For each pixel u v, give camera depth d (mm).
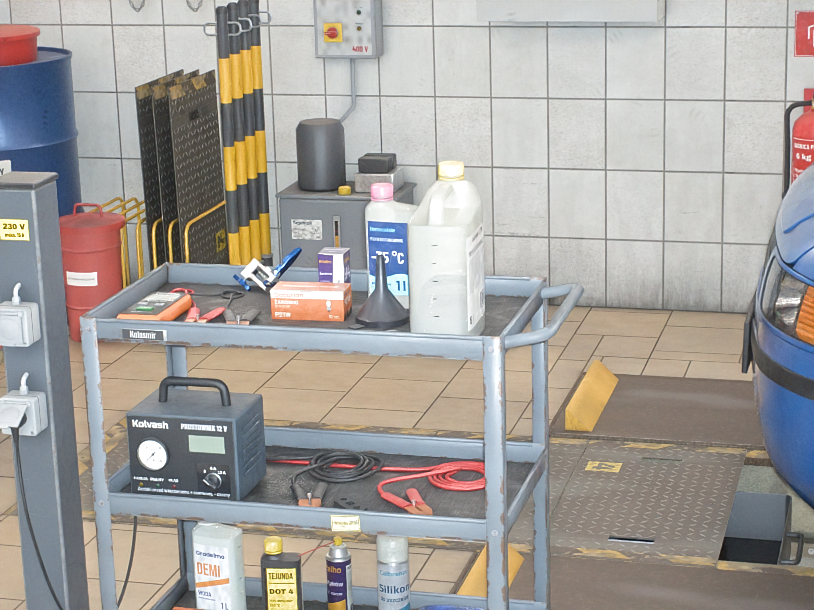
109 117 6906
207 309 3605
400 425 5430
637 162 6427
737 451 5121
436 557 4488
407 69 6557
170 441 3519
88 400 3465
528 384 5768
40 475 3719
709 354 6014
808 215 4187
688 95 6321
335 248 3631
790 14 6163
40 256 3597
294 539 4623
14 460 3726
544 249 6596
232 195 6415
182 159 6424
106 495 3508
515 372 5890
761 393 4181
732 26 6224
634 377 5771
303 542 4603
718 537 4546
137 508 3500
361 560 4485
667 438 5225
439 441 3749
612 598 4208
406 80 6568
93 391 3457
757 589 4232
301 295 3501
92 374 3449
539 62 6426
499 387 3243
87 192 7010
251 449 3568
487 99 6509
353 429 5392
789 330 4078
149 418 3518
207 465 3511
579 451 5162
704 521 4647
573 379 5803
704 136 6343
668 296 6519
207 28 6714
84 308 6315
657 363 5937
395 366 5989
